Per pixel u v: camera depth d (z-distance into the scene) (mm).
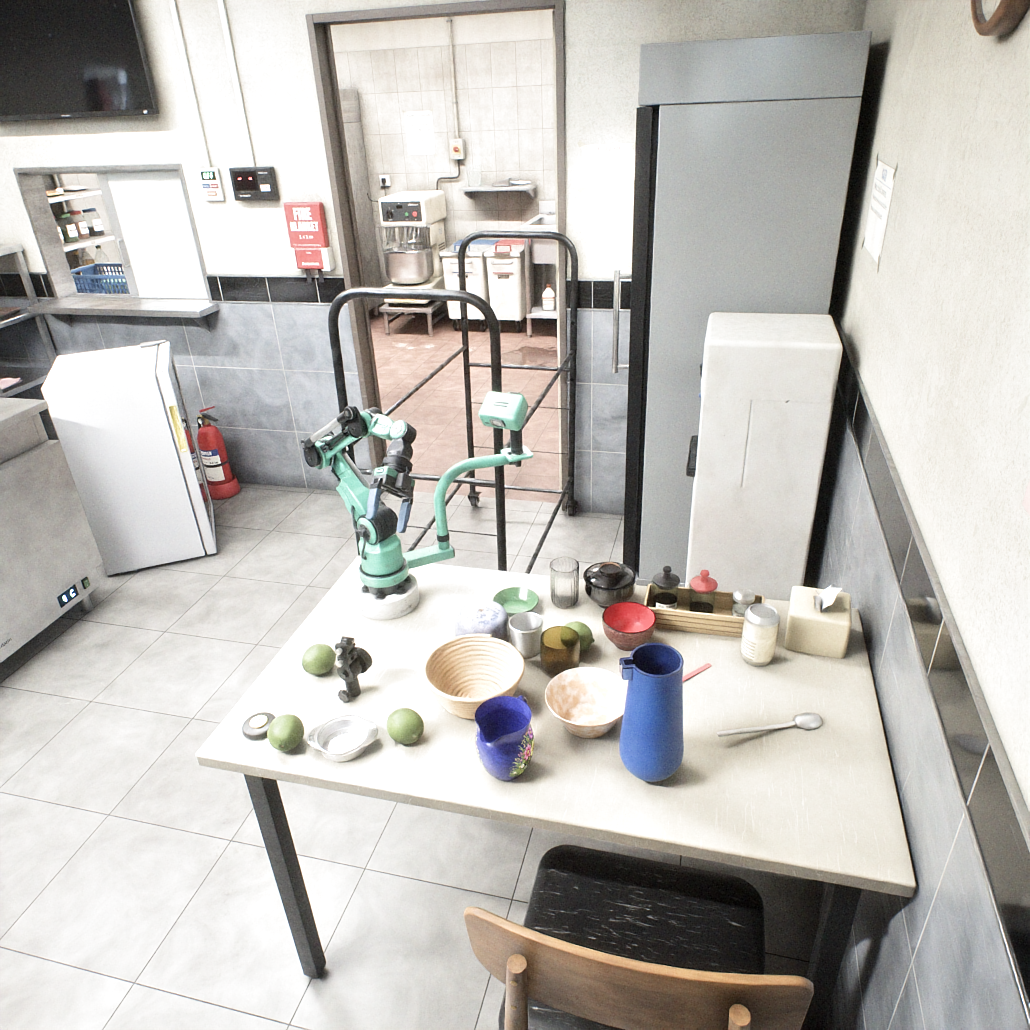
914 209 1565
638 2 2664
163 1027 1698
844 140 2115
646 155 2255
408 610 1745
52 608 2905
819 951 1292
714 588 1614
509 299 6296
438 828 2129
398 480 1448
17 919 1941
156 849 2107
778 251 2290
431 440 4535
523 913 1898
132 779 2332
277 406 3834
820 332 2084
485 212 6560
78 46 3137
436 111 6270
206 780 2316
